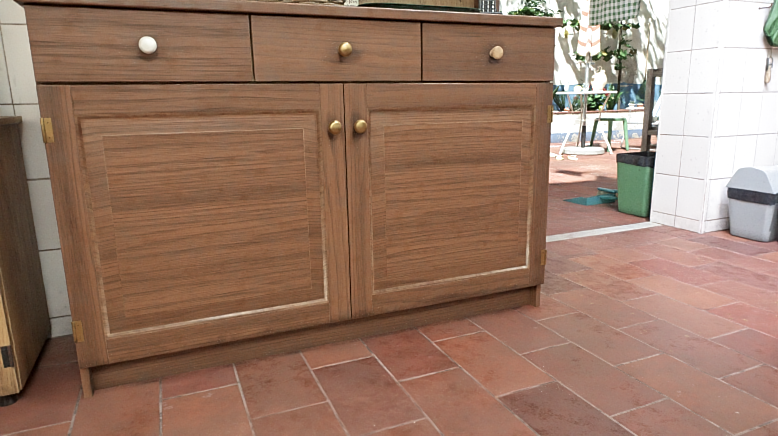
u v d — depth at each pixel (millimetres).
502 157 1538
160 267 1224
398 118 1391
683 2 2558
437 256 1514
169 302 1246
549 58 1536
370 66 1330
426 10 1347
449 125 1450
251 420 1134
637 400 1183
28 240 1380
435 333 1540
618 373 1300
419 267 1497
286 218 1319
